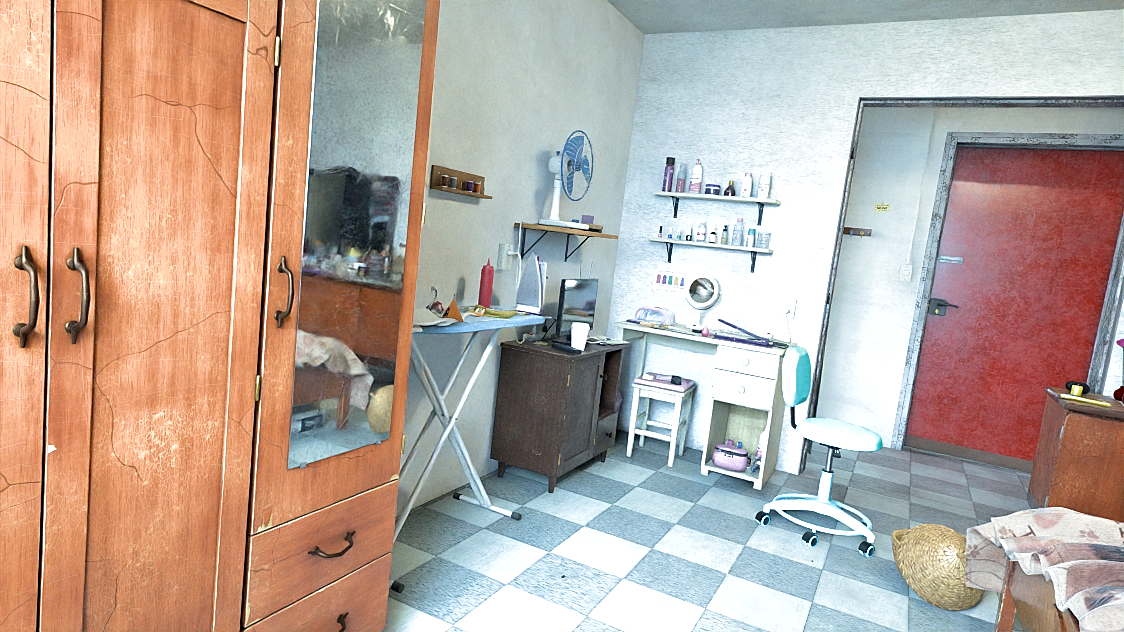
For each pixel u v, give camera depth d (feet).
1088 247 13.653
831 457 9.777
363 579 5.558
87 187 3.296
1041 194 13.960
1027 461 14.311
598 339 11.457
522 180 10.239
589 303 11.251
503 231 9.991
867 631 7.313
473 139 8.999
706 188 12.610
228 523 4.309
